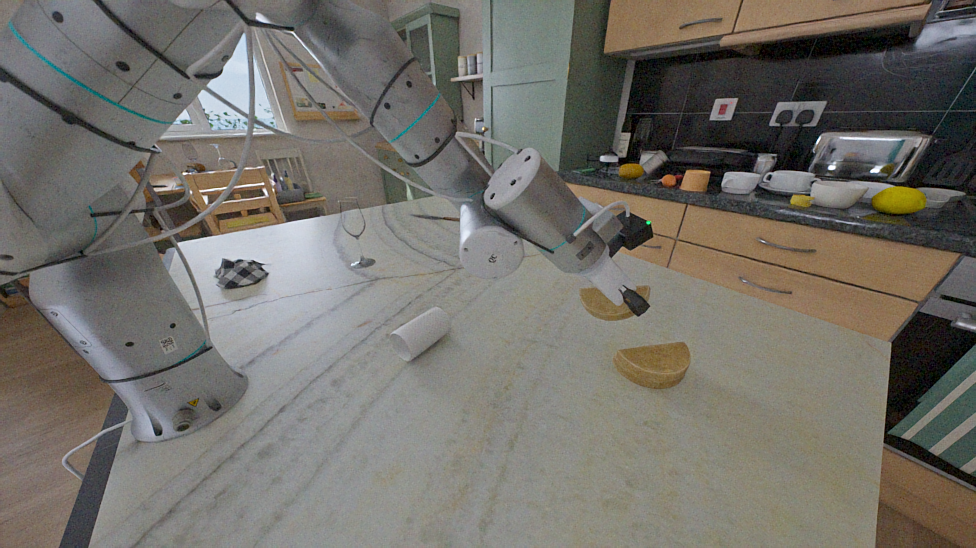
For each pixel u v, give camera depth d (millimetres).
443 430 491
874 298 823
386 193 3612
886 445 915
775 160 1067
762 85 1246
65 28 239
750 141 1330
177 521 384
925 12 764
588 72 1430
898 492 966
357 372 603
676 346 576
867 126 1081
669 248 1193
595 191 1357
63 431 1265
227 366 560
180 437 484
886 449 908
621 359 568
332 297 853
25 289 1459
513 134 1721
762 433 481
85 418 1319
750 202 945
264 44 2634
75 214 321
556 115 1463
